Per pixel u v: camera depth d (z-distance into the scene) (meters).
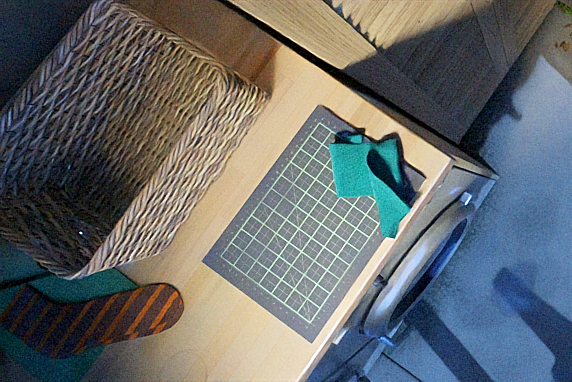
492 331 1.374
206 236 0.517
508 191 1.439
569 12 1.500
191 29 0.556
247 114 0.510
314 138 0.530
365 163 0.522
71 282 0.508
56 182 0.512
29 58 0.552
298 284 0.505
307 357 0.497
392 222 0.502
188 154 0.453
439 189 0.705
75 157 0.517
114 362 0.497
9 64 0.537
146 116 0.532
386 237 0.516
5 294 0.507
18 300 0.501
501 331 1.374
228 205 0.522
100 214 0.515
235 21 0.557
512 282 1.396
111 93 0.515
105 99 0.512
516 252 1.410
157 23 0.453
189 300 0.507
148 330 0.500
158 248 0.498
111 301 0.501
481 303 1.387
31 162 0.478
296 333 0.500
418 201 0.522
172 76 0.541
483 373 1.356
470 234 1.419
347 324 0.632
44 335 0.495
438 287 1.395
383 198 0.504
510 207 1.431
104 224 0.506
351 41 0.551
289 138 0.534
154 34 0.555
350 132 0.531
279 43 0.553
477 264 1.405
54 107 0.473
